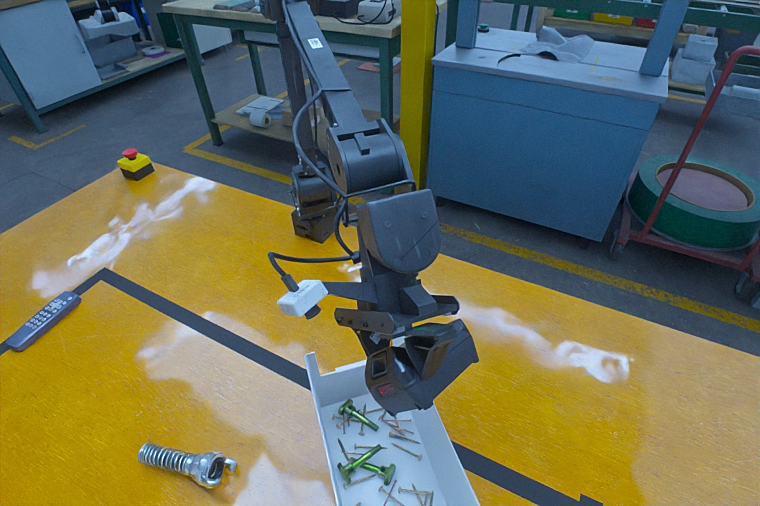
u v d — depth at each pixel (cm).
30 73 294.5
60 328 82.9
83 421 68.1
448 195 216.7
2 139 309.1
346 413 66.1
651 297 177.7
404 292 40.7
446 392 71.2
